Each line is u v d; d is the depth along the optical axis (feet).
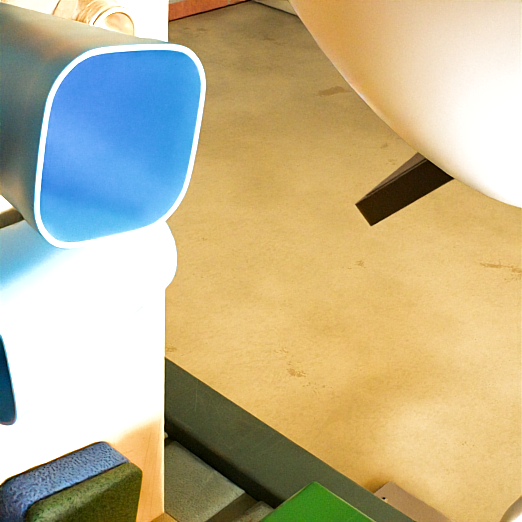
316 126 4.309
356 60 0.367
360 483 2.488
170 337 2.958
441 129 0.367
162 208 1.093
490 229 3.634
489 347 3.012
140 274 1.338
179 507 2.006
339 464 2.542
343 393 2.786
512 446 2.636
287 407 2.721
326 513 1.513
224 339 2.967
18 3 1.220
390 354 2.953
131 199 1.106
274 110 4.427
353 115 4.436
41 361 1.222
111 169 1.134
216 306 3.109
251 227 3.537
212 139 4.133
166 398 2.223
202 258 3.342
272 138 4.177
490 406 2.774
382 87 0.368
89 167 1.143
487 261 3.440
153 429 1.811
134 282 1.332
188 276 3.244
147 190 1.109
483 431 2.682
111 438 1.728
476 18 0.322
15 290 1.183
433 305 3.188
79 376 1.599
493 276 3.359
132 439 1.776
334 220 3.617
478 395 2.813
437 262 3.414
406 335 3.040
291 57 5.011
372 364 2.907
